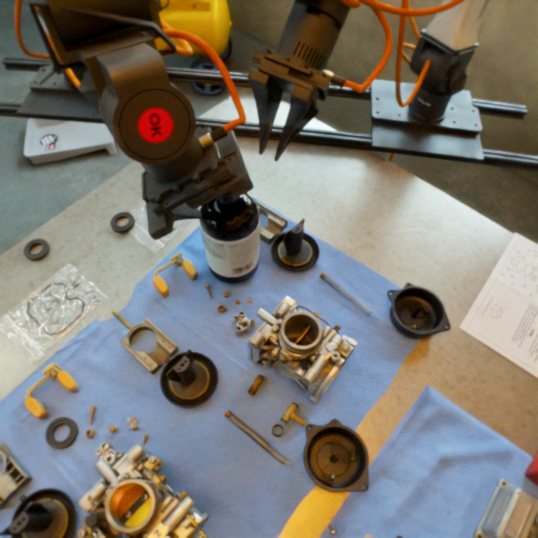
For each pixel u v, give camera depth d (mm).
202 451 490
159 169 375
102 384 527
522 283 615
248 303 590
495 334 574
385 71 2098
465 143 733
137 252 630
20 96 2190
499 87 1776
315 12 415
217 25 1924
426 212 684
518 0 1510
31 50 2411
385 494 470
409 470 483
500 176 1974
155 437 496
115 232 647
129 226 643
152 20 306
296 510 461
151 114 274
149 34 310
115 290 596
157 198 381
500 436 506
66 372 513
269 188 700
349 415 515
